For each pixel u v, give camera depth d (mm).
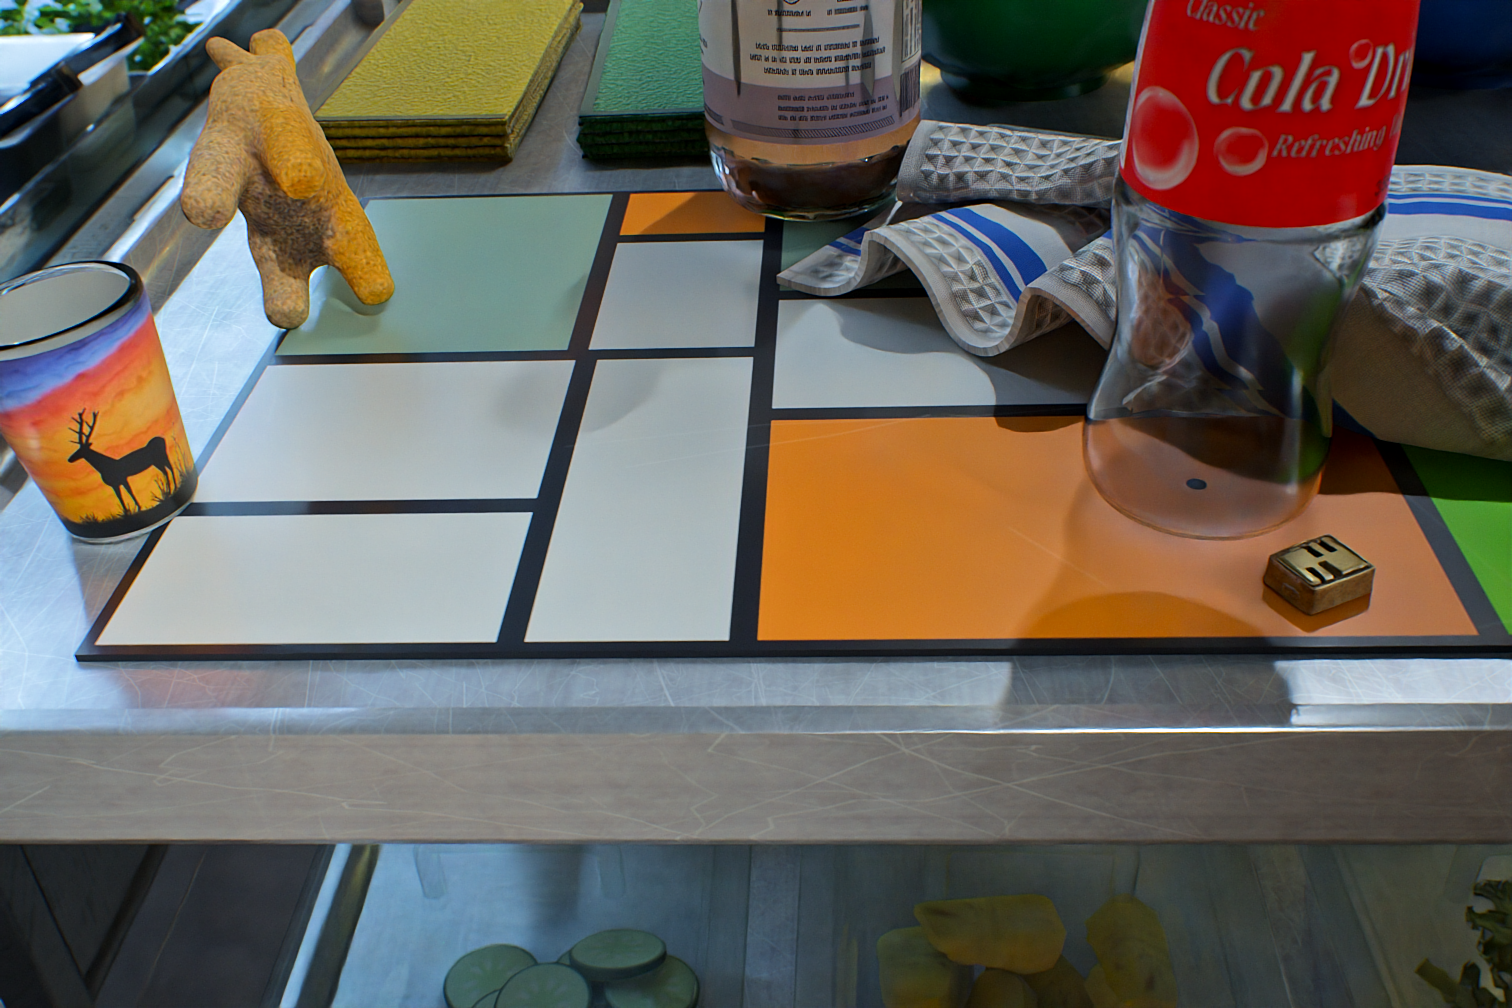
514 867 731
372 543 383
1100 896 702
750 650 343
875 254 469
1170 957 672
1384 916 685
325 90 623
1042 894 704
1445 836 313
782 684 337
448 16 702
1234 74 302
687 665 343
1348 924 683
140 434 377
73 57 1526
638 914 704
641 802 316
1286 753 301
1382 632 339
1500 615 342
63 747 314
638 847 738
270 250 474
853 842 323
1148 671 335
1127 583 357
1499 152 564
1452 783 304
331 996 673
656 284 498
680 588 363
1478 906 688
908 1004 609
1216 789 308
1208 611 348
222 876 1423
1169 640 340
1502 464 391
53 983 1170
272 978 1324
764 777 311
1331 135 305
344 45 723
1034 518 380
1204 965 668
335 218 475
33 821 327
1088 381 435
